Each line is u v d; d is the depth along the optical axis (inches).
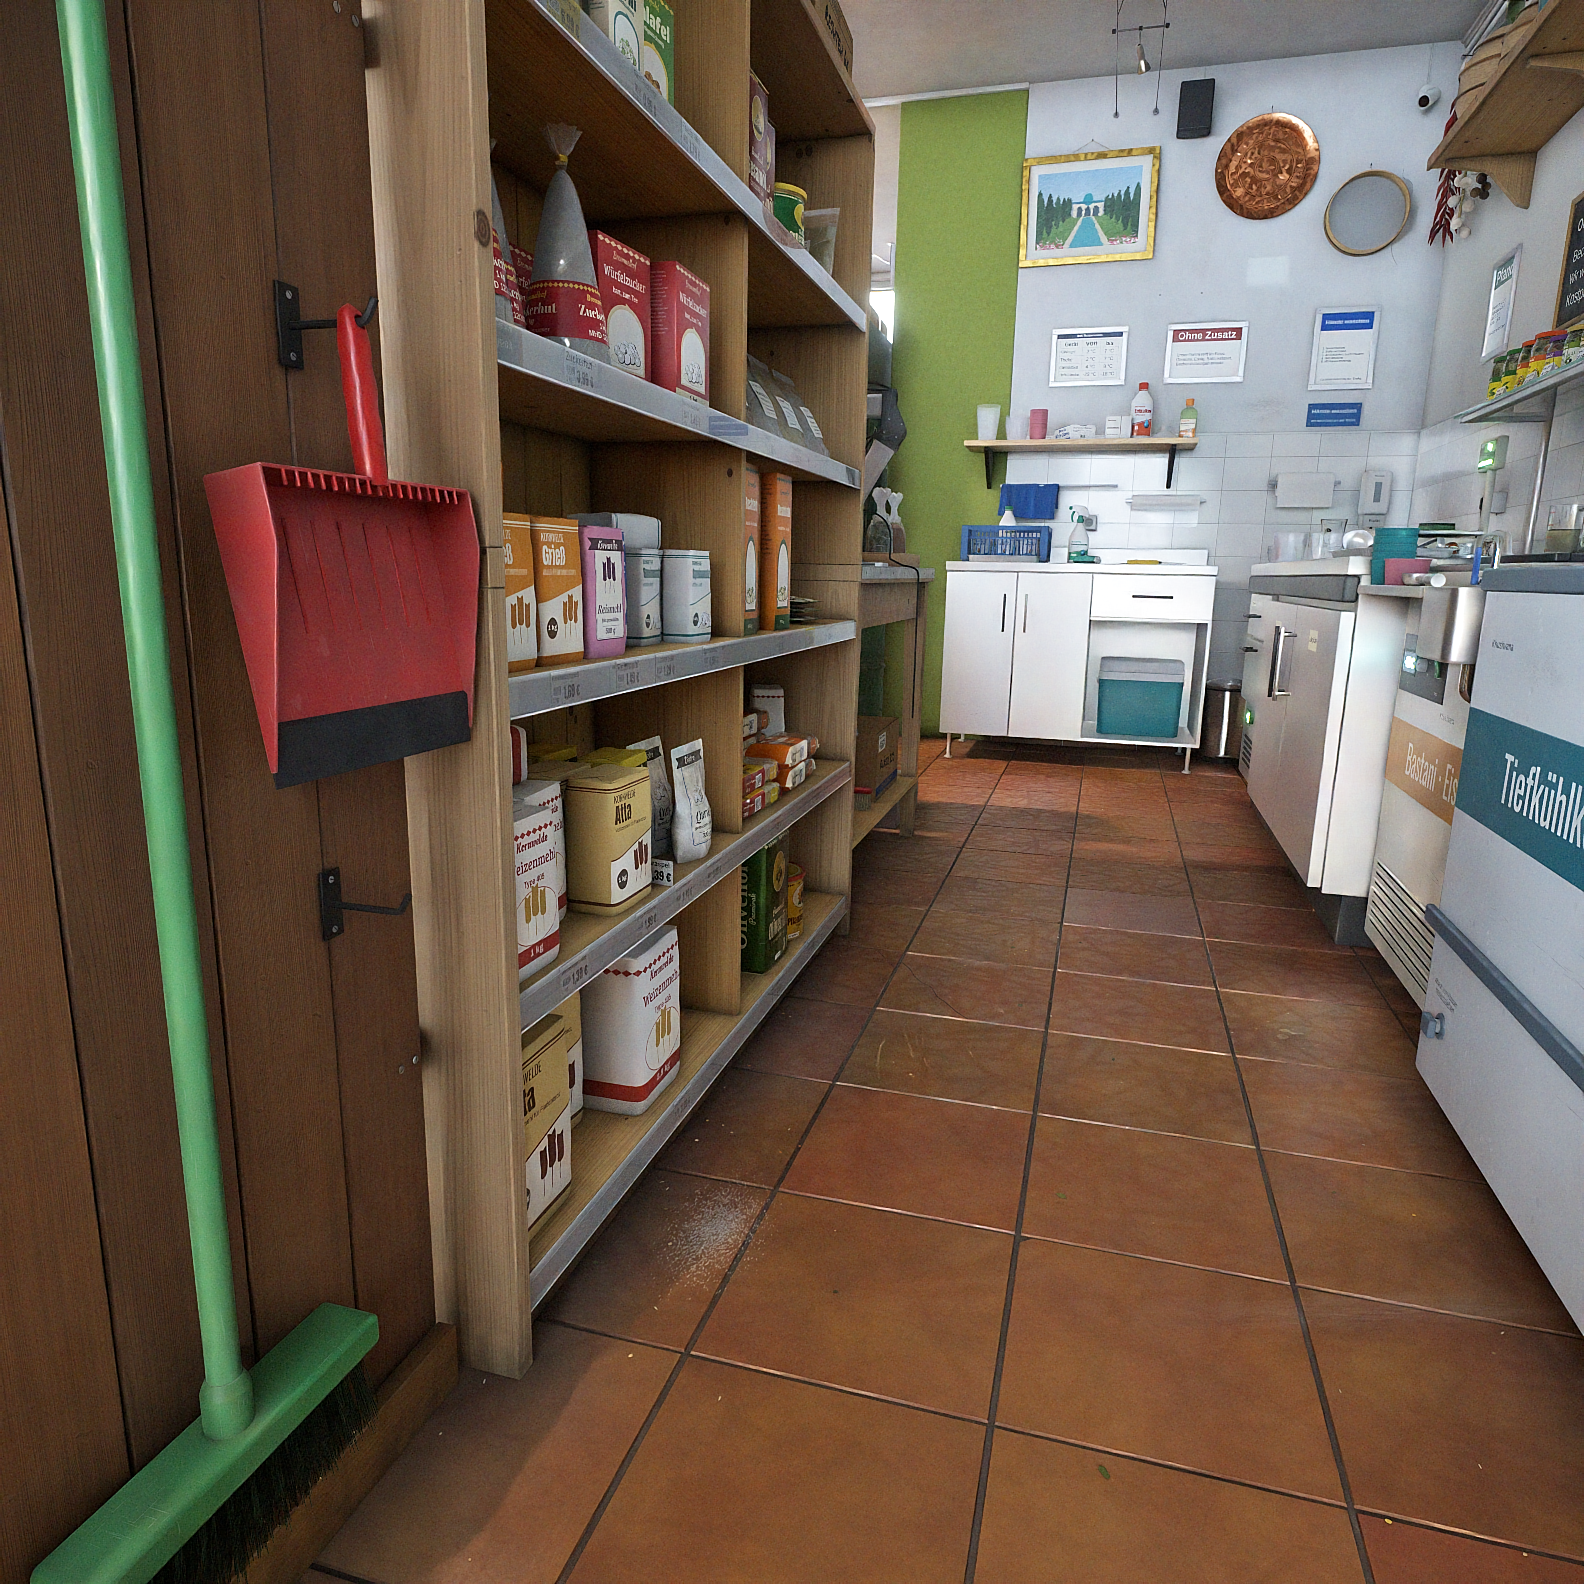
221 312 29.63
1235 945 99.12
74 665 26.21
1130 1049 76.87
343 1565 36.14
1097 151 191.74
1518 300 143.97
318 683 31.26
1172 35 174.40
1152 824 147.06
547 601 44.14
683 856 61.83
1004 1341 47.49
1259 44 176.76
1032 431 193.98
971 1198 58.14
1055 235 195.63
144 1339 29.80
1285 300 188.06
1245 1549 37.42
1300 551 194.96
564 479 64.08
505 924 40.48
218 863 31.03
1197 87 181.77
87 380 25.96
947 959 94.04
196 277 28.75
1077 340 198.50
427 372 36.76
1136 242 192.28
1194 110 182.54
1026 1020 81.51
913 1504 38.96
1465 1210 57.94
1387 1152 63.68
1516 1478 40.62
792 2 66.10
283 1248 34.87
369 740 33.14
